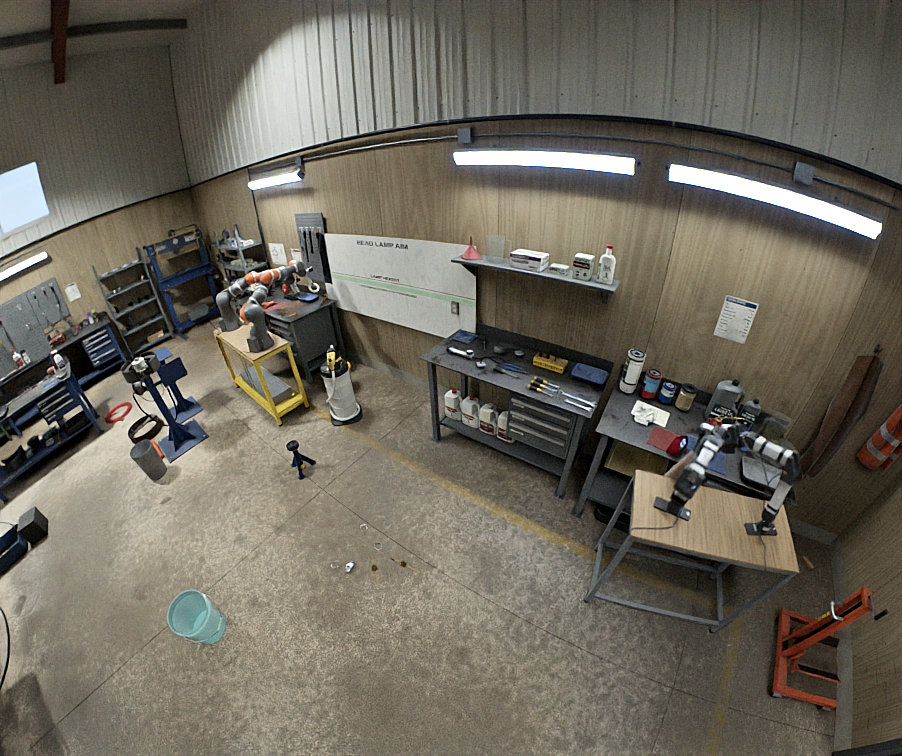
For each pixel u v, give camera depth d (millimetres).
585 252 2118
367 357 4174
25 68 1630
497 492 2681
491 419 2892
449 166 2314
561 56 1512
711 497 1499
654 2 1060
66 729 808
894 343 1117
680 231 1702
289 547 2254
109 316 4447
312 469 2892
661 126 1450
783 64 888
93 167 3327
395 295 3290
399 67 2049
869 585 1194
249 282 3254
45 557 1755
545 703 1427
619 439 1872
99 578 1770
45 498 2273
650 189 1679
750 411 1787
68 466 2695
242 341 3204
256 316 2841
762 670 1293
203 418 3469
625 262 1998
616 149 1662
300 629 1770
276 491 2677
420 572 2137
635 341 2223
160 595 1793
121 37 2373
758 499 1440
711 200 1507
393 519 2489
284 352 3998
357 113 2465
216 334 3444
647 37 1206
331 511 2536
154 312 5180
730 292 1688
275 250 4152
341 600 1954
